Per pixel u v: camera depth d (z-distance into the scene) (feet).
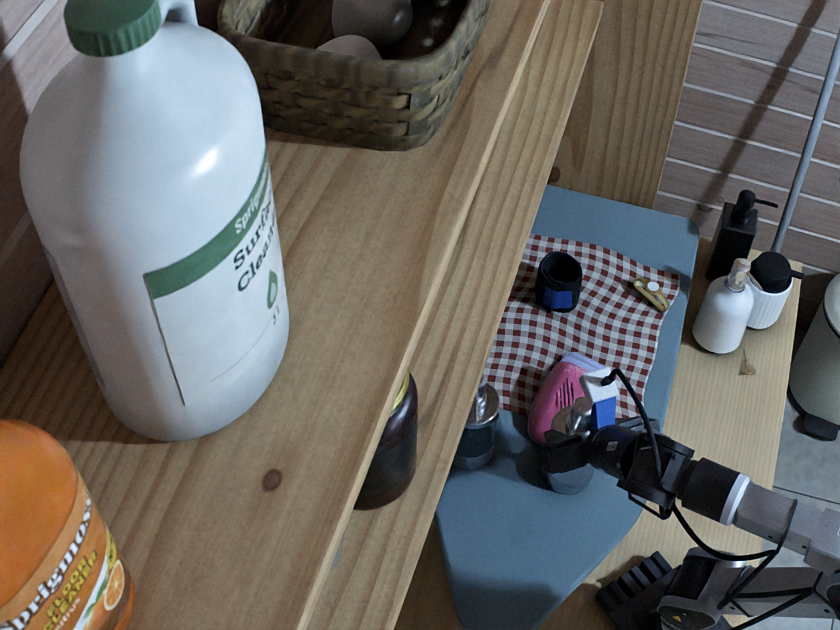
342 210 2.601
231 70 1.820
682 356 5.672
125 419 2.203
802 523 3.590
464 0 3.040
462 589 4.653
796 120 7.665
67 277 1.824
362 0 2.741
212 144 1.736
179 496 2.171
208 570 2.081
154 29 1.631
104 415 2.277
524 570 4.703
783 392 5.543
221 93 1.773
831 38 6.983
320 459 2.222
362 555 3.474
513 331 5.420
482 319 4.001
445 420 3.760
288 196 2.627
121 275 1.773
